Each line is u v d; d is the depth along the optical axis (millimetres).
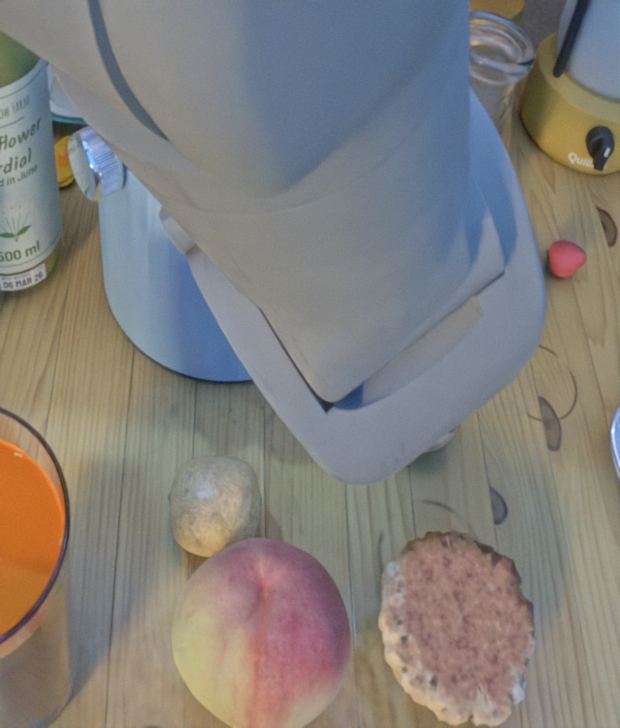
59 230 496
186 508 409
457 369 237
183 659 354
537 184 637
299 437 224
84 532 430
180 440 469
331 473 243
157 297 447
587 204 634
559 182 643
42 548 284
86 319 503
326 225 126
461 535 427
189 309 444
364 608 432
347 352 193
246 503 411
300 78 68
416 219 144
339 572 441
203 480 413
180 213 128
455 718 375
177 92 62
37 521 289
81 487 443
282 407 213
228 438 474
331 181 112
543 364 540
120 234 435
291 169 80
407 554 408
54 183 469
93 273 522
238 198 112
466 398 255
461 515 471
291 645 338
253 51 60
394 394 231
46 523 289
